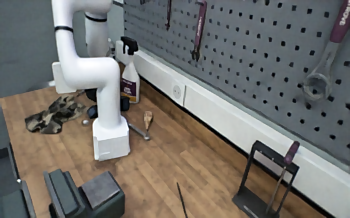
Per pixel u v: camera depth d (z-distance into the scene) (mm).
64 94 951
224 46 677
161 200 598
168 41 879
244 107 689
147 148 768
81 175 628
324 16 476
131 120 899
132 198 589
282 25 532
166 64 949
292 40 523
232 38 648
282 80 563
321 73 475
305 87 506
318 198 527
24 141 708
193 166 727
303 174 542
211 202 617
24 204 357
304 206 590
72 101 945
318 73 479
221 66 722
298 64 525
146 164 703
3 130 1735
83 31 1643
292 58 532
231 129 687
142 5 960
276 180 642
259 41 586
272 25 550
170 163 723
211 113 738
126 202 577
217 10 666
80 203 386
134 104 1012
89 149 721
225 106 698
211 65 735
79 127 810
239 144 676
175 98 859
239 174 728
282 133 612
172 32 848
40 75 1795
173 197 612
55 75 950
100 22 708
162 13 868
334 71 472
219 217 580
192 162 743
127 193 600
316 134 530
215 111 722
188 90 801
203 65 763
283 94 569
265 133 599
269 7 546
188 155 770
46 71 1819
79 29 1701
